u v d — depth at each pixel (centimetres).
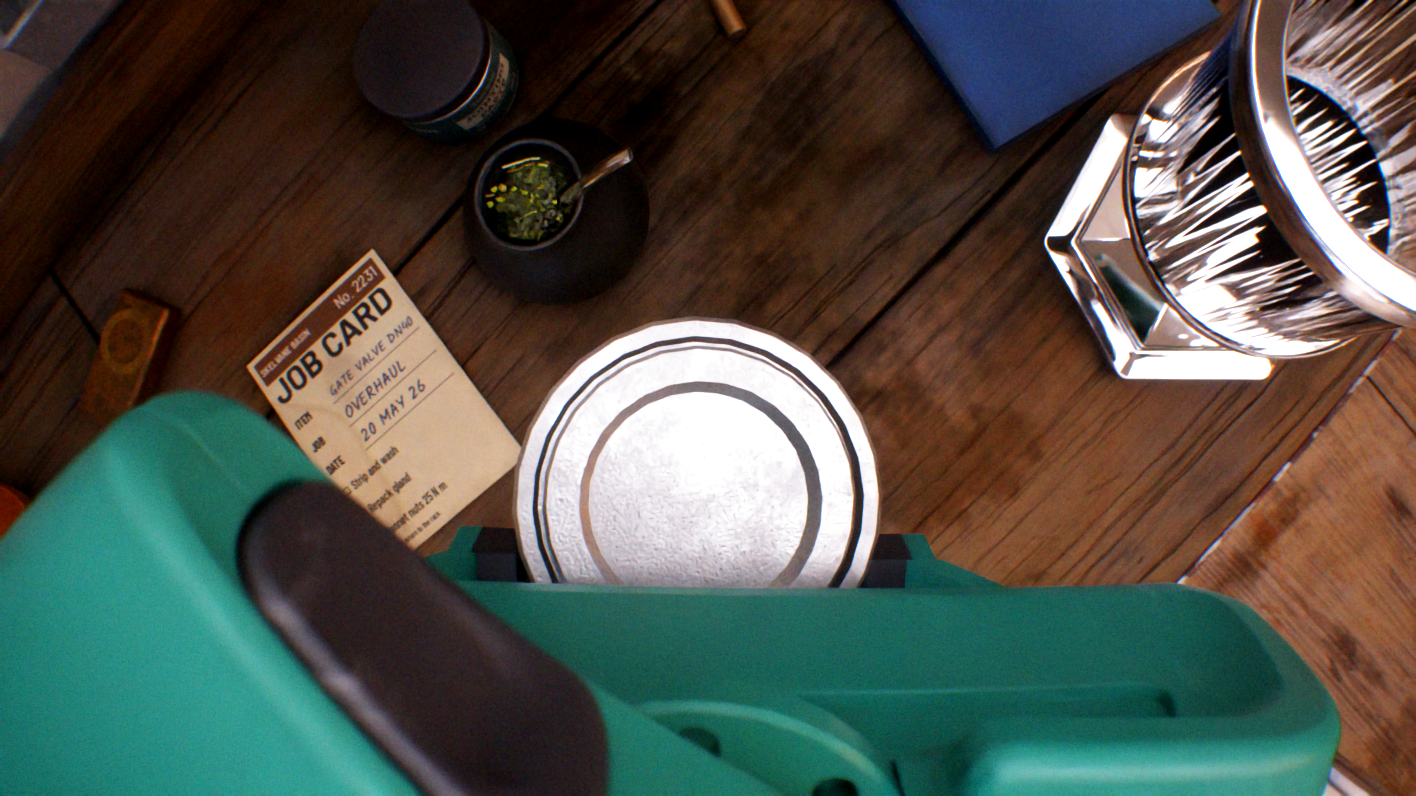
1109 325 55.5
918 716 15.9
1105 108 56.9
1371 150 41.8
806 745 13.3
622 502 22.4
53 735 6.4
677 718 13.2
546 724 7.7
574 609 18.4
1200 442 55.8
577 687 8.3
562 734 7.7
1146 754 12.8
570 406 22.3
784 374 22.4
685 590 19.3
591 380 22.3
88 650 6.3
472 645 8.1
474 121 58.8
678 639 17.5
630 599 18.8
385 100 55.4
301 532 7.3
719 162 59.6
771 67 59.4
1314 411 54.9
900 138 58.4
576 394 22.2
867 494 22.7
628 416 22.4
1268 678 15.1
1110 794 12.7
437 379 61.1
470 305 61.2
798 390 22.4
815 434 22.4
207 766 6.2
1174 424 56.0
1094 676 16.5
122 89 58.6
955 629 18.0
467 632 8.1
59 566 6.4
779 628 18.0
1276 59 27.2
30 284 64.3
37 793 6.5
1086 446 56.6
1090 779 12.7
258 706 6.1
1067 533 56.5
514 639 8.3
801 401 22.4
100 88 56.9
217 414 7.6
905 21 57.5
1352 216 41.9
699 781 8.4
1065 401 56.8
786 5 59.4
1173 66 56.5
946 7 56.4
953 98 58.0
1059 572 56.5
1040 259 57.2
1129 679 16.3
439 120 56.8
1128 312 54.6
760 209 59.2
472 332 61.1
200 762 6.2
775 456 22.8
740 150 59.5
